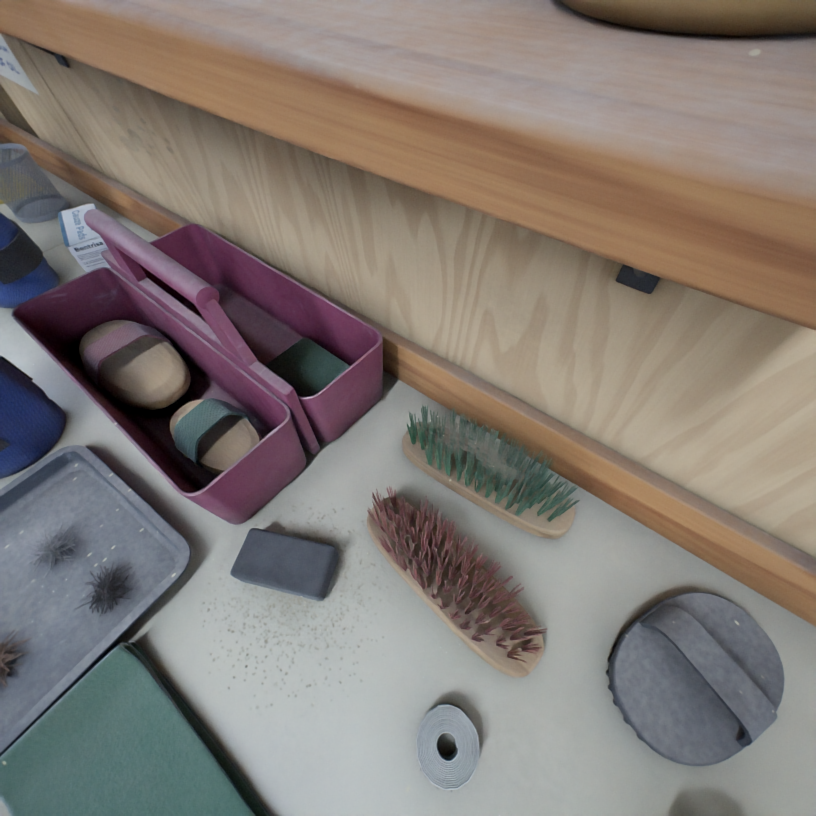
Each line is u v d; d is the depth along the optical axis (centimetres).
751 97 7.0
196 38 10.6
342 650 36.0
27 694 34.7
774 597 36.6
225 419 44.8
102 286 53.7
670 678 32.4
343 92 8.8
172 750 31.4
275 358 50.6
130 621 35.8
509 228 30.1
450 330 42.6
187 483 40.9
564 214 7.6
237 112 11.4
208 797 29.9
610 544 40.6
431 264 37.7
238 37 10.0
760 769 31.0
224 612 38.1
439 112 7.8
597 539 40.9
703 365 27.8
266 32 10.2
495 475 42.7
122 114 55.5
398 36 9.7
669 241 6.8
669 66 8.0
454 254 35.1
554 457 43.2
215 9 11.5
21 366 57.0
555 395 39.2
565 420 40.8
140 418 50.8
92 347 47.9
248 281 58.4
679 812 29.8
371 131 9.0
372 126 8.9
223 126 43.3
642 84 7.5
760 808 29.8
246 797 30.4
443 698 33.8
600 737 32.1
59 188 85.9
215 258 61.1
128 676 34.2
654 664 32.9
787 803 29.9
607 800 30.2
